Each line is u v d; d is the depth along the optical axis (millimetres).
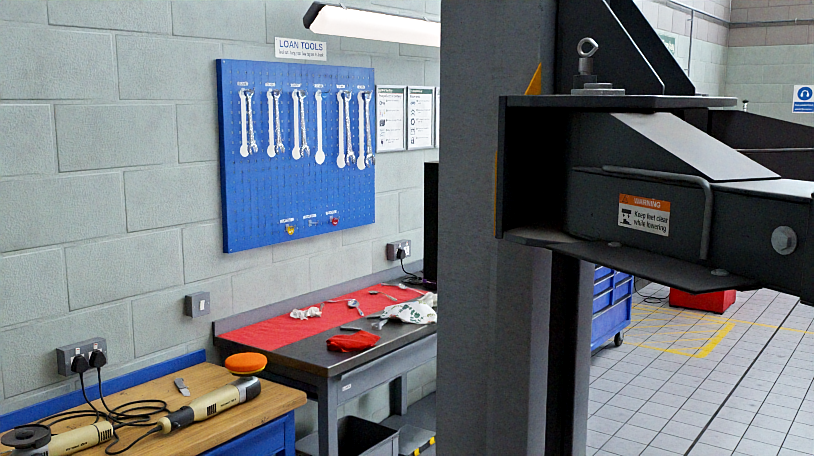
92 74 2385
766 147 1360
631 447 3948
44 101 2269
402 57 3731
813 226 661
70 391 2436
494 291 1236
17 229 2240
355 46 3425
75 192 2379
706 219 770
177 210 2708
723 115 1318
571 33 1144
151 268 2643
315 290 3364
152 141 2593
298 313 3149
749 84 9053
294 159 3131
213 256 2867
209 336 2894
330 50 3292
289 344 2806
